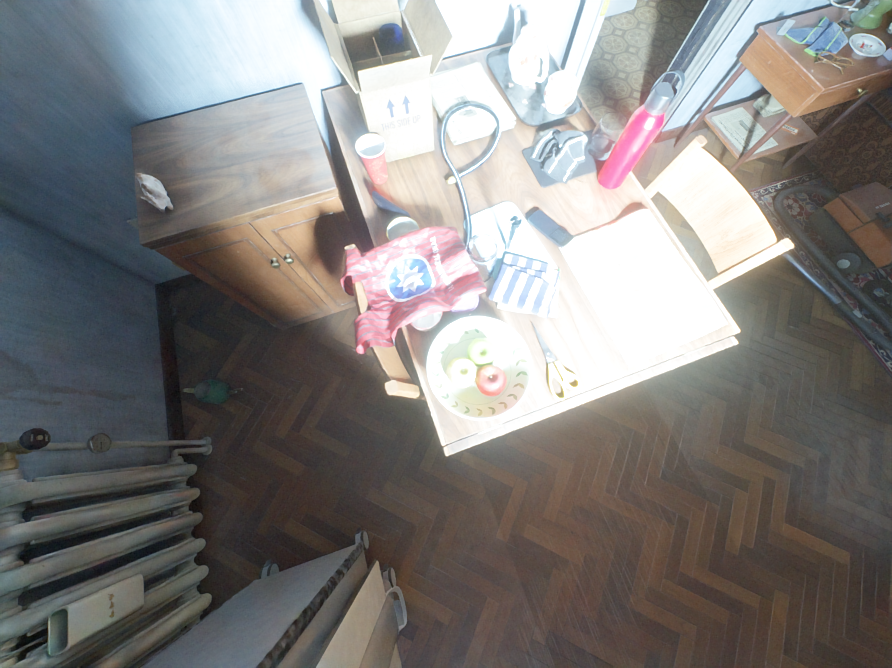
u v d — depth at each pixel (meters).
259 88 0.987
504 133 0.965
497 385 0.645
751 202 0.779
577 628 1.200
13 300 0.982
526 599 1.229
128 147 1.009
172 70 0.879
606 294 0.795
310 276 1.208
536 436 1.411
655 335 0.761
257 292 1.185
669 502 1.327
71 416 1.028
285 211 0.895
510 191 0.899
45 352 1.018
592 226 0.861
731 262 0.837
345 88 1.028
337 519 1.317
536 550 1.278
